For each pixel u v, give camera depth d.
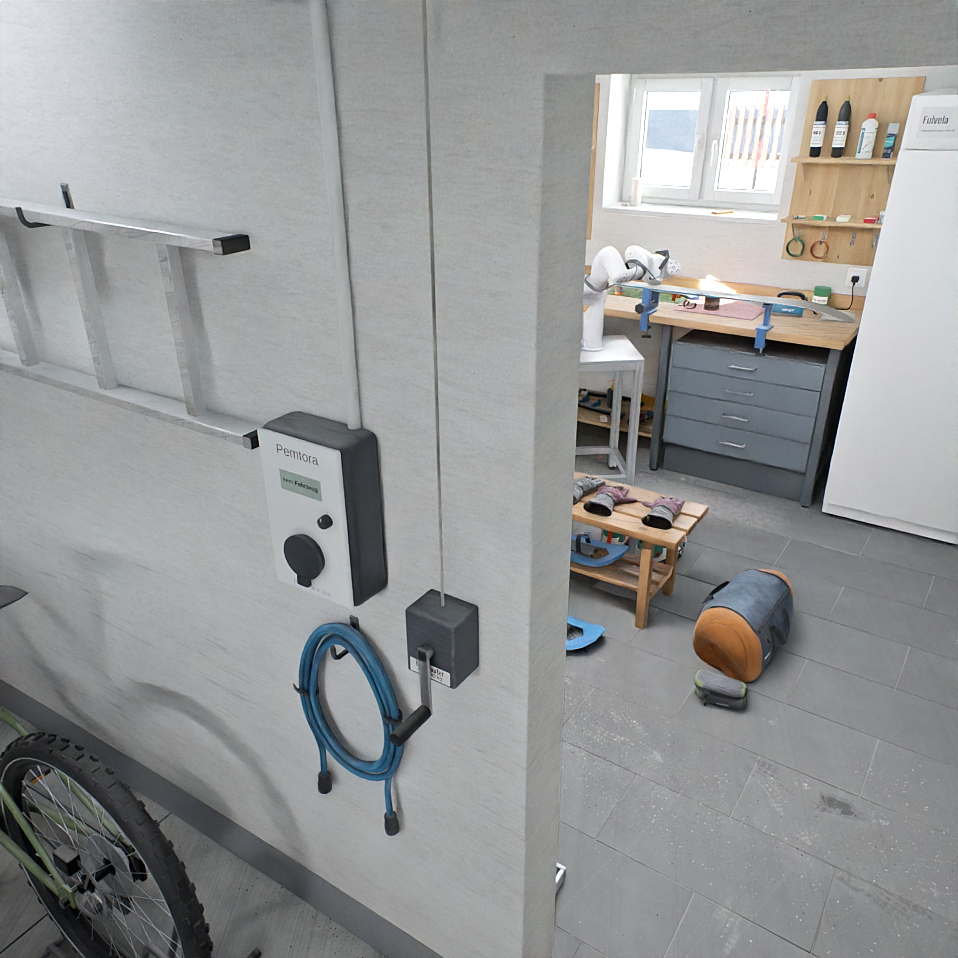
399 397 1.444
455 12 1.128
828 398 4.092
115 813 1.771
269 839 2.334
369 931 2.207
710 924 2.283
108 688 2.545
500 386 1.315
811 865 2.448
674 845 2.501
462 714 1.674
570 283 1.292
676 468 4.747
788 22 0.925
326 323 1.474
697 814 2.602
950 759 2.817
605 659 3.264
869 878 2.415
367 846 2.062
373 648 1.755
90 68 1.559
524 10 1.076
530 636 1.492
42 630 2.646
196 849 2.505
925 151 3.469
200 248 1.457
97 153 1.639
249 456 1.741
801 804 2.641
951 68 3.853
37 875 2.012
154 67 1.470
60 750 1.854
